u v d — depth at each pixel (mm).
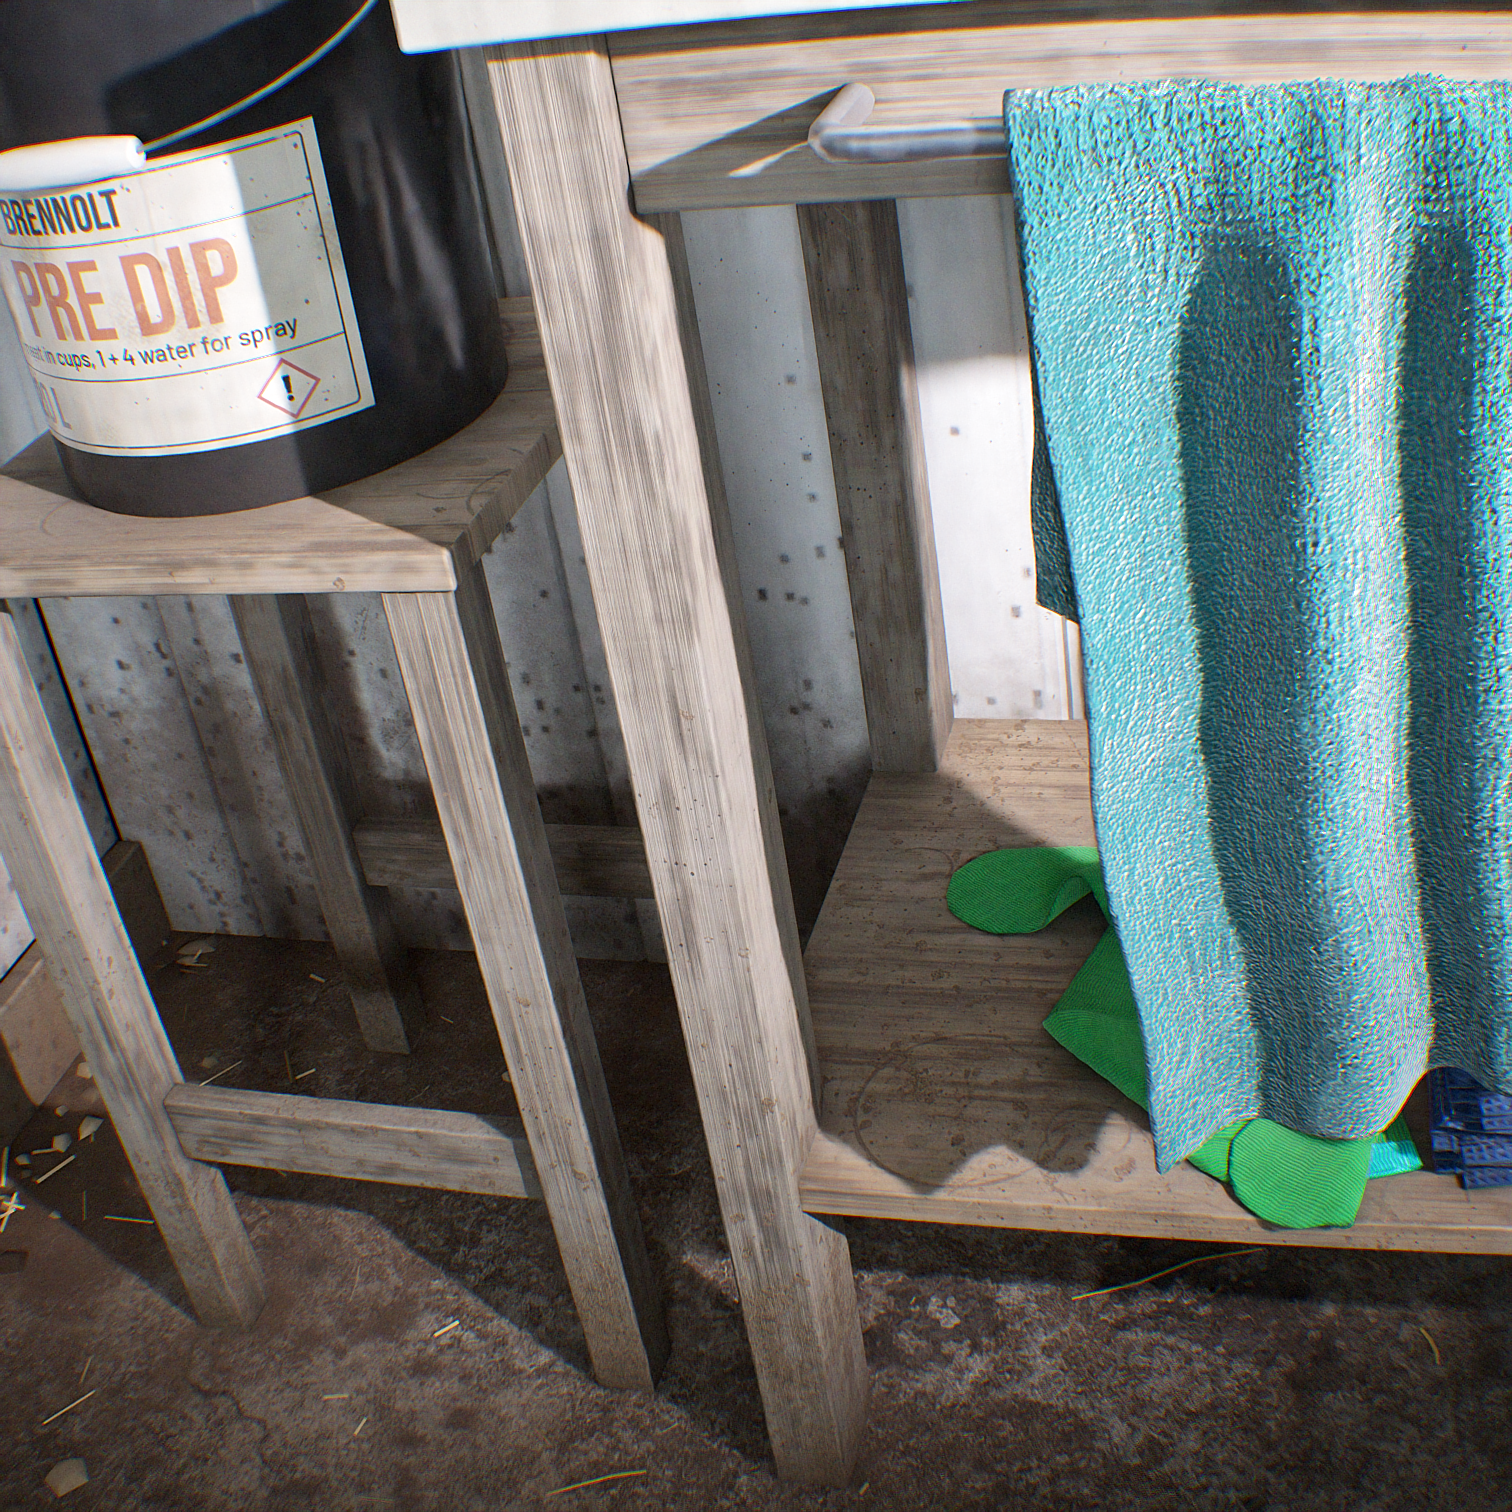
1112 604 724
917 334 1277
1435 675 710
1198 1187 982
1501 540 654
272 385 978
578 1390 1258
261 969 1707
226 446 991
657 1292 1246
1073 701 1395
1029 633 1375
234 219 930
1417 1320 1190
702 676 868
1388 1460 1104
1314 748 713
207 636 1578
